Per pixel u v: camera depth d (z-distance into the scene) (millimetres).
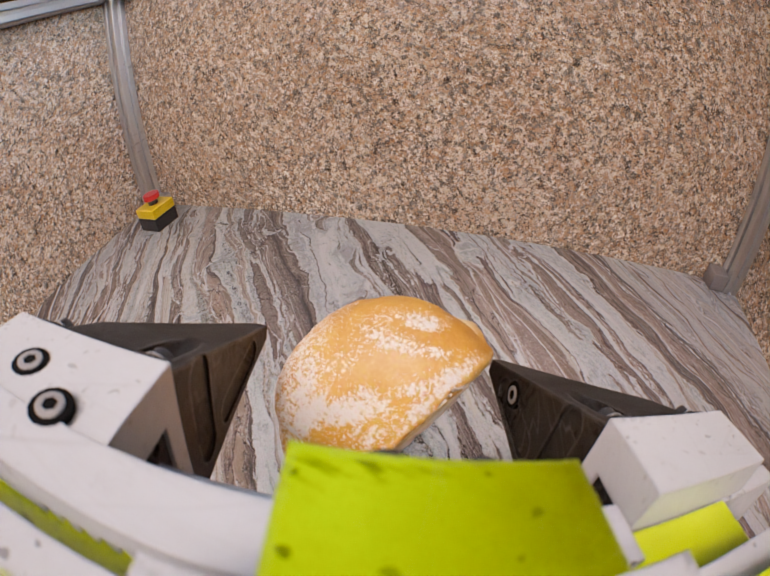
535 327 454
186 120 640
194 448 60
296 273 558
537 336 442
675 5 281
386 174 610
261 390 390
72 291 542
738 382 335
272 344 445
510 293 508
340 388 95
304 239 634
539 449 78
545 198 551
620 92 405
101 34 479
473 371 98
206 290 532
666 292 494
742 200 405
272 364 420
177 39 521
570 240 581
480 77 465
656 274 531
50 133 455
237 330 96
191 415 59
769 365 338
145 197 662
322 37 481
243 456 324
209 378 68
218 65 547
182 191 767
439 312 111
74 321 475
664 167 443
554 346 427
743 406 304
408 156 578
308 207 698
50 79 405
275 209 724
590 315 465
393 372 94
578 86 424
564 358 411
